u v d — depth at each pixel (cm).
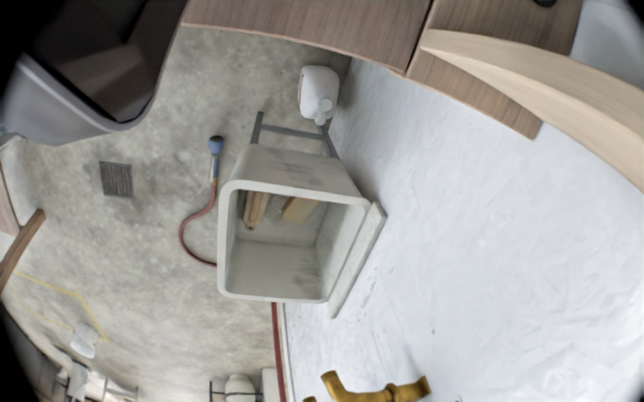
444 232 39.4
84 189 96.3
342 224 72.8
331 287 75.4
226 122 99.6
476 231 33.2
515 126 23.4
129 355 194.0
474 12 16.2
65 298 134.7
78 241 111.3
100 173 95.1
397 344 45.5
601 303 15.3
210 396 226.2
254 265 79.8
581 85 6.4
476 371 27.7
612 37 13.0
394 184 55.6
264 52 86.9
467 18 16.5
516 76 9.6
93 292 136.6
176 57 79.0
